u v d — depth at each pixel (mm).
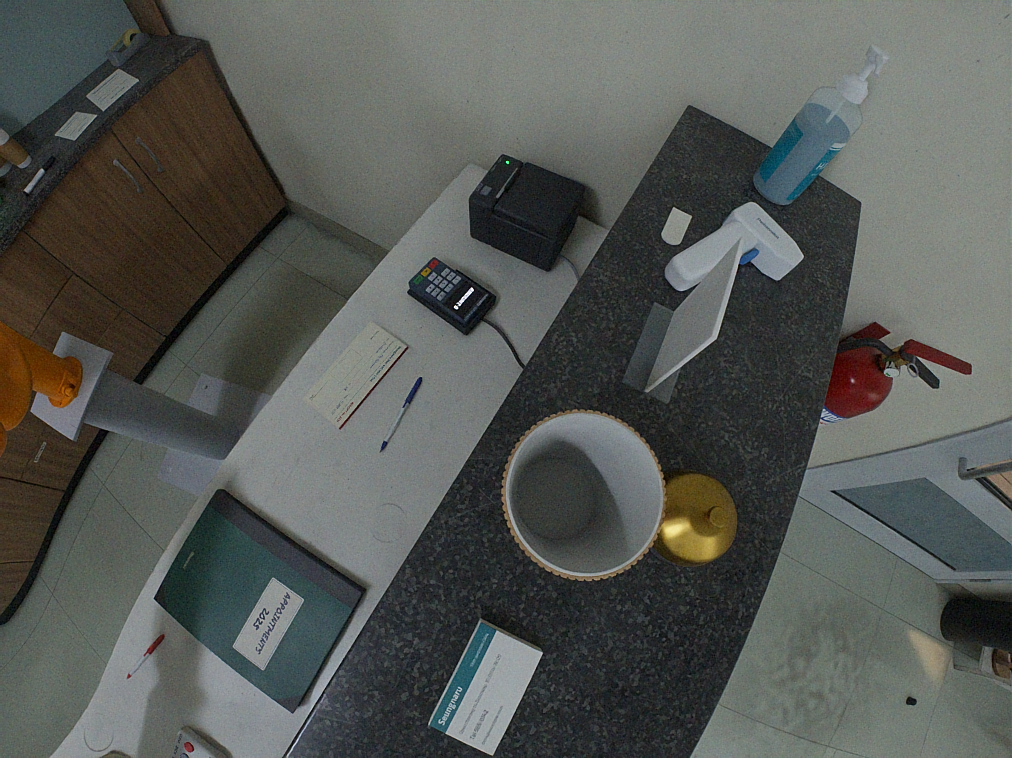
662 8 451
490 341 733
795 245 407
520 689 278
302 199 1566
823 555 1366
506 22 574
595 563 239
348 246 1666
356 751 262
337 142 1098
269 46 858
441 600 307
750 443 367
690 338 302
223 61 990
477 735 265
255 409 1398
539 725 280
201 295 1496
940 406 706
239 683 516
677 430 367
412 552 318
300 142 1195
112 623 1095
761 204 472
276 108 1090
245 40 870
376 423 669
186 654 519
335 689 278
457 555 319
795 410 382
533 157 799
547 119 703
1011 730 1117
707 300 303
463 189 847
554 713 283
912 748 1089
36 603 1049
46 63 747
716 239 404
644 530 239
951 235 456
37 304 830
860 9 320
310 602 553
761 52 433
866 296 634
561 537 326
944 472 842
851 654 1241
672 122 587
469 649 286
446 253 789
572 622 308
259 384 1443
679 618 313
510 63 638
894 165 442
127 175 917
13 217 658
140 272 1152
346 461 645
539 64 614
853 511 1288
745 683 1206
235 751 475
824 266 448
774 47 419
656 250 433
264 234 1643
